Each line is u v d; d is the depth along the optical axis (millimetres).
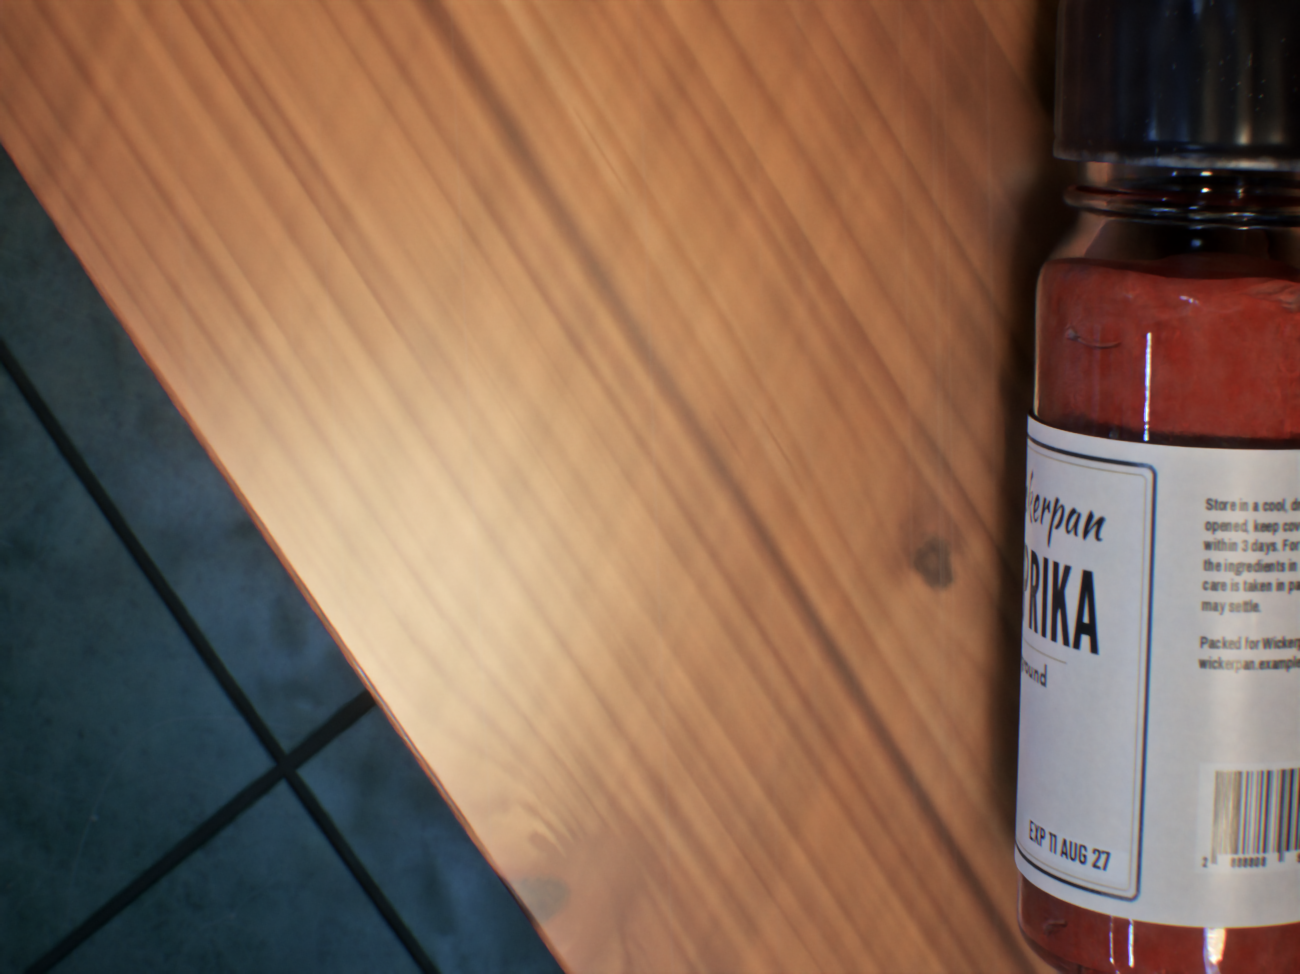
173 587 1185
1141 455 256
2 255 1146
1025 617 276
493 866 293
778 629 293
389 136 276
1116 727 261
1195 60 250
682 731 293
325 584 284
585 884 295
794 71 282
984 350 291
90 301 1156
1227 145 250
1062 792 268
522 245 280
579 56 278
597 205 281
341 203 277
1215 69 250
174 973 1218
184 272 275
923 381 290
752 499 290
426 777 1221
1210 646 255
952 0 283
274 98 273
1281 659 255
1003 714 299
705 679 292
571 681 290
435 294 280
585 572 288
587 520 287
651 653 291
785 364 287
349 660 286
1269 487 252
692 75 280
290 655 1200
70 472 1168
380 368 280
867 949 302
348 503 283
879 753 297
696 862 296
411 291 279
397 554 284
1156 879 261
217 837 1210
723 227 284
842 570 293
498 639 288
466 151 278
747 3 280
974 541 295
